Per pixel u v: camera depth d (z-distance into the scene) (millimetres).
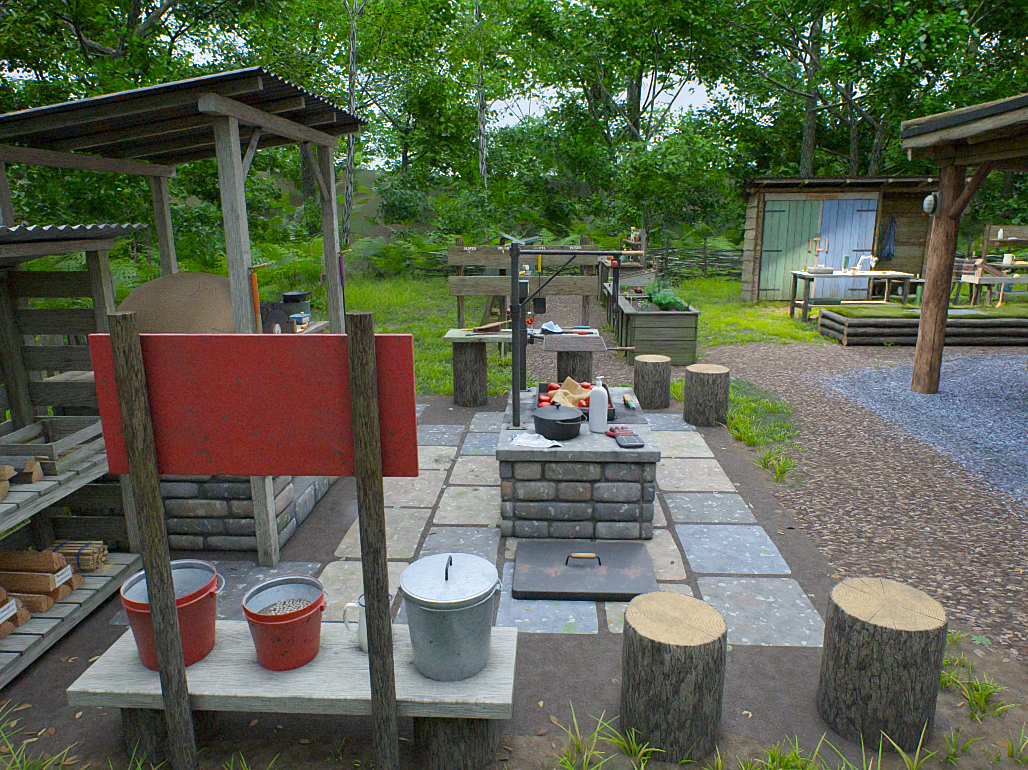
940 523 3775
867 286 12488
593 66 21812
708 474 4502
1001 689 2459
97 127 3248
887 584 2337
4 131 2875
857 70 17366
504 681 2064
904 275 10448
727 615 2918
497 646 2232
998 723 2294
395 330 10203
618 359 8120
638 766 2126
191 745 2008
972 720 2309
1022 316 8718
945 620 2128
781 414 5845
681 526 3753
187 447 1836
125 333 1711
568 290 6212
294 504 3736
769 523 3785
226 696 2019
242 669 2129
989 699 2378
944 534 3646
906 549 3483
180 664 1946
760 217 12333
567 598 3038
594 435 3716
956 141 5976
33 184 12755
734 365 7749
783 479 4413
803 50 19190
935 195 6151
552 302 13507
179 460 1846
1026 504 4010
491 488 4299
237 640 2275
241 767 2136
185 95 2804
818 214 12243
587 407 4046
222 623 2371
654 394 6005
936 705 2381
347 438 1807
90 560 3058
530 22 24216
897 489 4241
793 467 4619
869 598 2253
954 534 3645
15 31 16169
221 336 1760
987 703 2389
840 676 2217
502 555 3452
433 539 3626
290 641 2085
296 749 2207
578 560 3301
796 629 2816
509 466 3541
